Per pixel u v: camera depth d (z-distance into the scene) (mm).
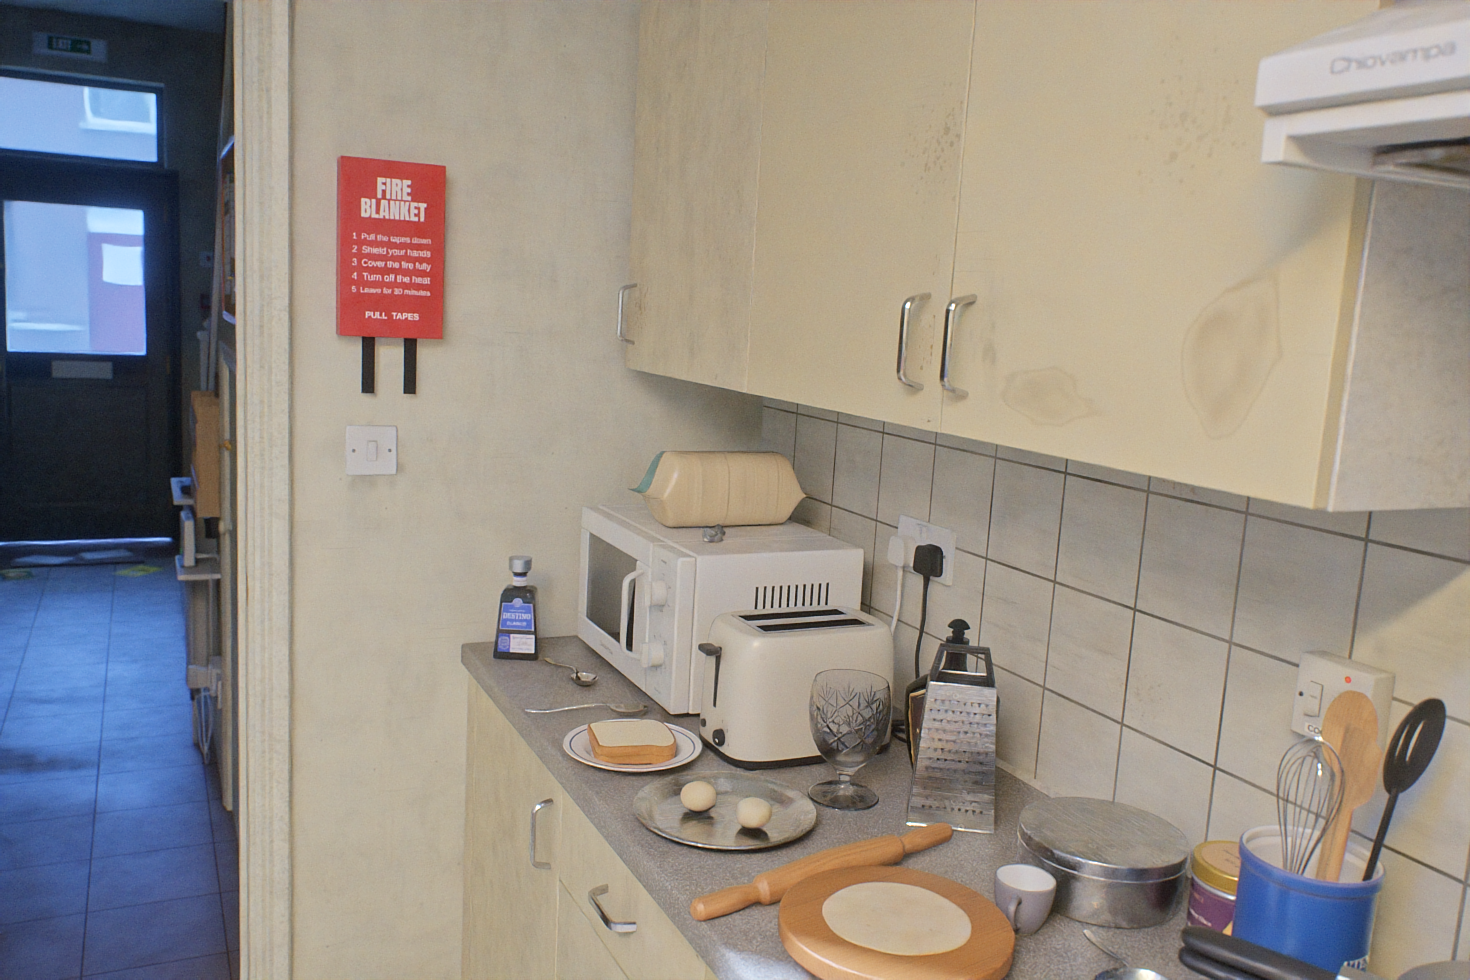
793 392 1639
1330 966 1094
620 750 1647
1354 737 1064
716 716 1720
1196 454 1013
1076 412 1143
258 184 1942
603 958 1599
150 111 6751
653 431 2324
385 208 2001
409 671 2196
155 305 6776
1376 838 1108
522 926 1947
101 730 4099
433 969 2312
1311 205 910
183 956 2778
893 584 2007
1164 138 1039
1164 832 1379
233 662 3376
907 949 1156
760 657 1659
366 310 2015
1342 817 1072
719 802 1570
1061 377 1160
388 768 2209
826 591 1928
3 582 5907
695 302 1923
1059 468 1638
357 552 2120
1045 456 1663
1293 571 1307
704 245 1889
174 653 4966
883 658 1742
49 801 3537
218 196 3390
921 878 1307
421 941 2292
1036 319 1191
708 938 1247
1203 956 1024
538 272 2177
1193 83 1009
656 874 1374
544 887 1834
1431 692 1169
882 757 1763
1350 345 905
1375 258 896
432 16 2027
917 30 1364
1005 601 1746
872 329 1459
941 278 1332
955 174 1306
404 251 2026
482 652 2160
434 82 2046
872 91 1450
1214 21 989
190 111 6692
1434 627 1165
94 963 2730
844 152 1510
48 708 4274
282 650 2072
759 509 2057
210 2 5934
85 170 6511
